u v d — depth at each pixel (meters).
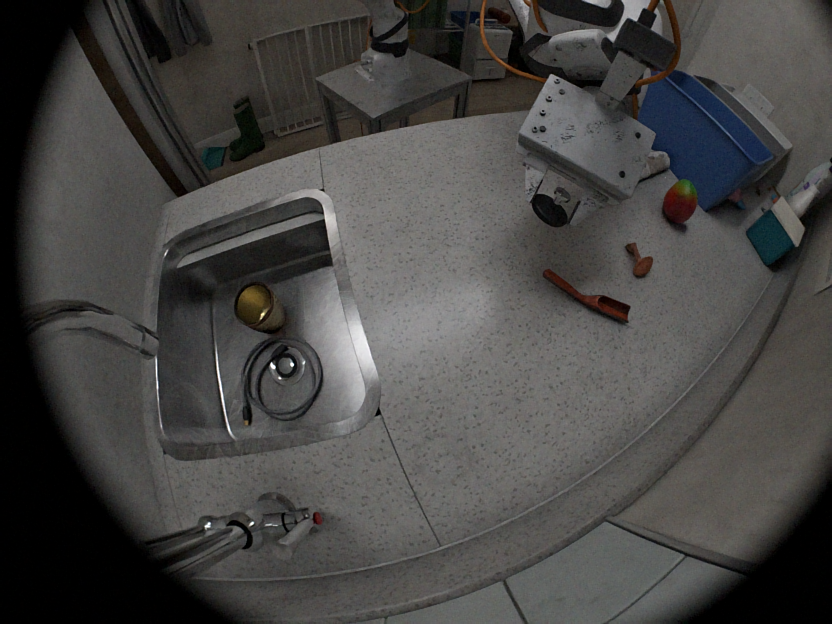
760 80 0.611
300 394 0.408
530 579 0.118
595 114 0.261
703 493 0.120
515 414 0.292
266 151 1.729
